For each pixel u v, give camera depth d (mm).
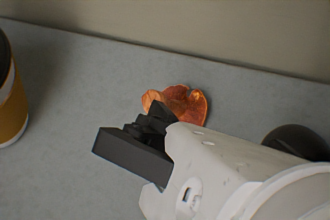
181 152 408
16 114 598
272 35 599
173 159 413
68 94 647
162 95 582
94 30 667
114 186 619
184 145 409
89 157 628
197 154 394
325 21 564
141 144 432
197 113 621
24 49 664
